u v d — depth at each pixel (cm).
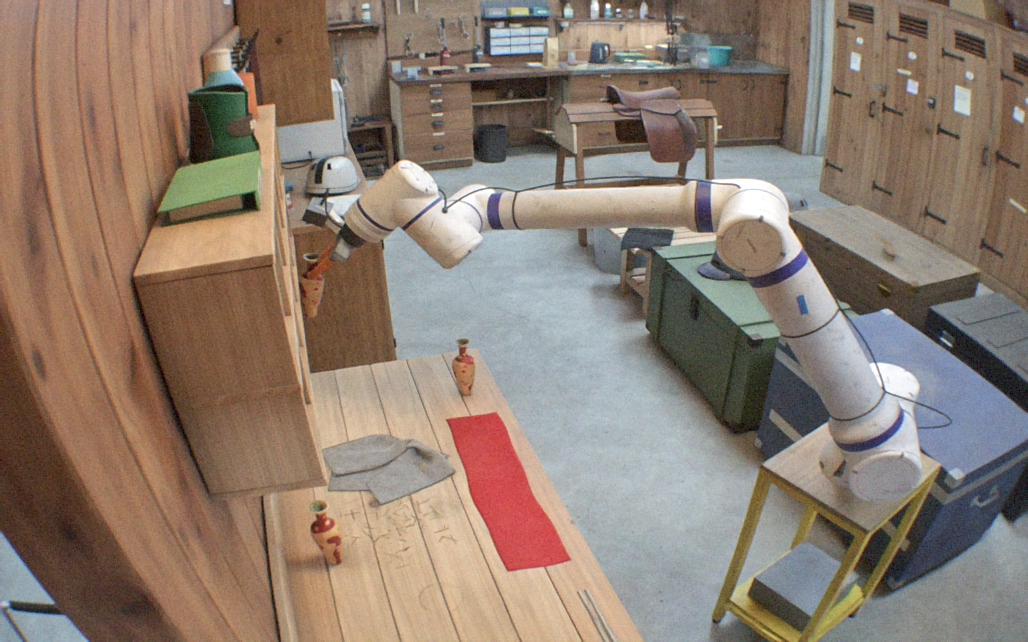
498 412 166.9
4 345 33.8
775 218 114.9
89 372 49.1
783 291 120.7
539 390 321.6
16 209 36.7
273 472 84.7
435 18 595.7
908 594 202.8
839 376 125.9
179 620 53.5
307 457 84.9
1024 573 194.9
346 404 169.9
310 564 124.0
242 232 75.9
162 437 68.2
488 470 148.6
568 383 326.2
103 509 42.9
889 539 202.1
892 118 465.0
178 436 75.9
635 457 279.2
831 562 193.4
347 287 301.4
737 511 249.3
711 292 295.8
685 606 210.9
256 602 93.7
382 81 615.8
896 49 435.5
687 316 313.2
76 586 44.5
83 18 48.8
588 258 447.7
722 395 289.3
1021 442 181.9
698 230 136.0
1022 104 332.8
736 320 272.2
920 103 431.5
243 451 81.8
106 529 42.7
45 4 36.3
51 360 41.0
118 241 63.9
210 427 78.7
